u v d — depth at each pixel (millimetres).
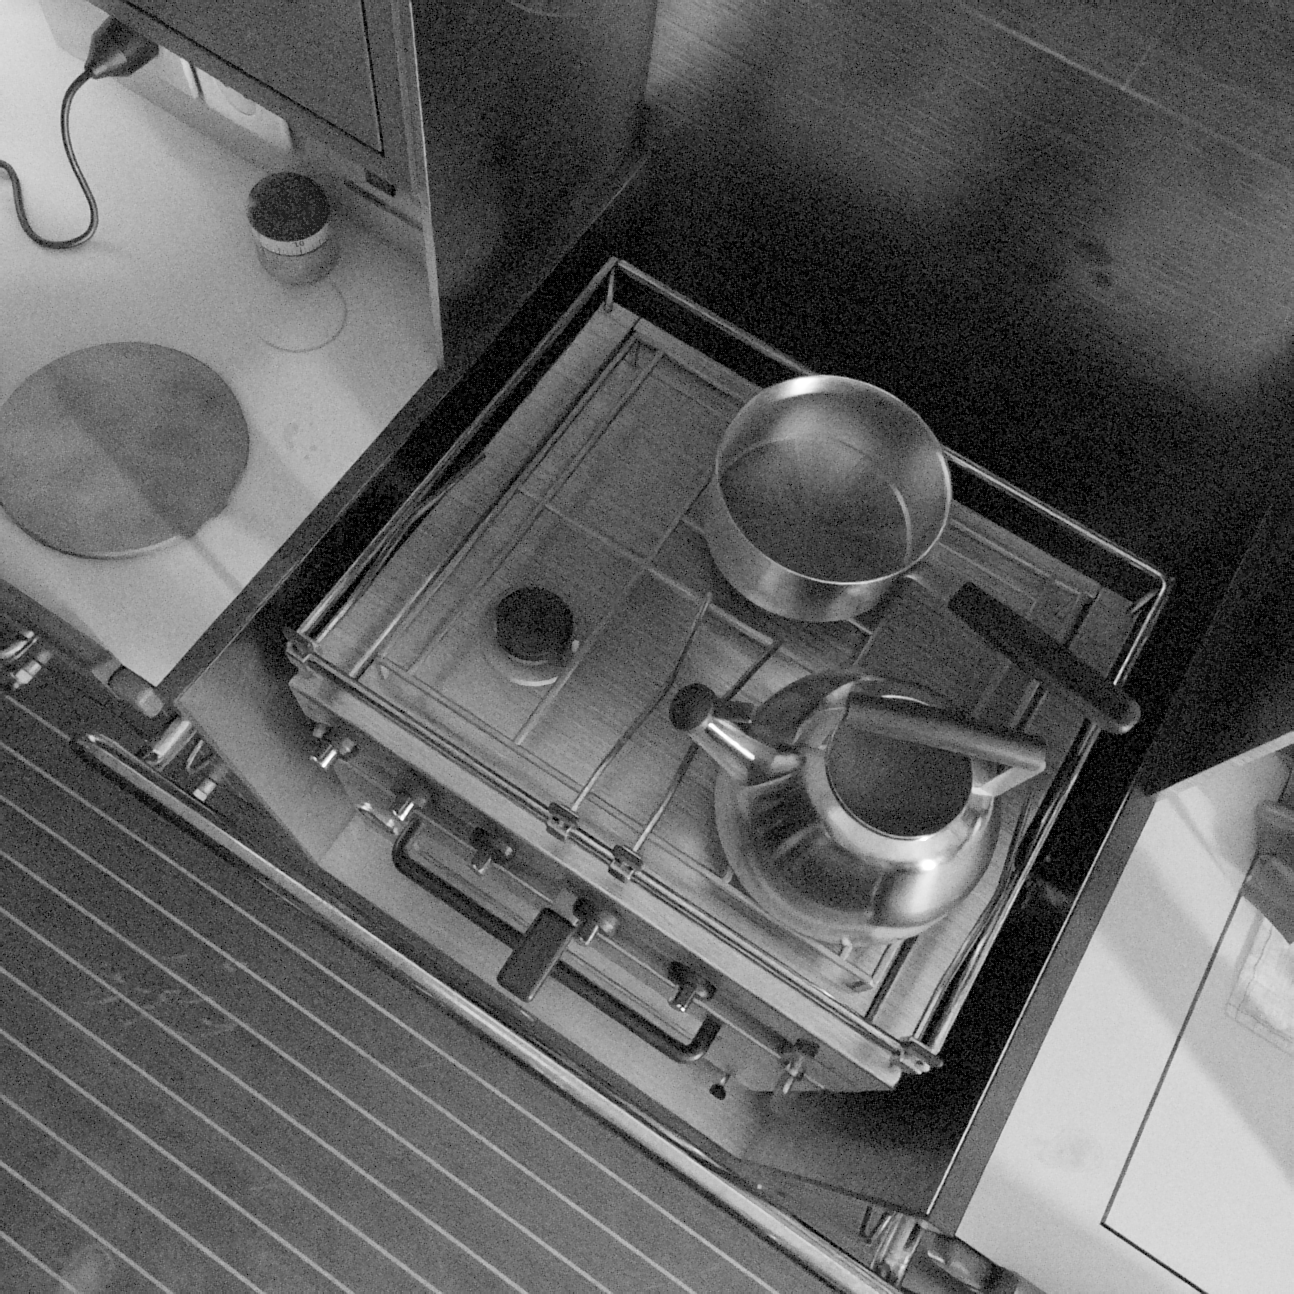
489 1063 1548
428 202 716
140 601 795
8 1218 1440
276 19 650
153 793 680
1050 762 833
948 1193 700
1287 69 357
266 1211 1464
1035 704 858
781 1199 1358
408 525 803
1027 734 601
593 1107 637
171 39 726
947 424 1034
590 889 781
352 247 918
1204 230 753
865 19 767
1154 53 375
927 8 738
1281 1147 726
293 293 898
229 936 1580
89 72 841
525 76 734
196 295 889
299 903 665
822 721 630
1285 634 748
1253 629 806
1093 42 382
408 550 853
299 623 877
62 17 925
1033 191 799
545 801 806
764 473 864
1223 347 814
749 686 850
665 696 841
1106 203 775
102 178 922
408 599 839
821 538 848
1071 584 857
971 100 771
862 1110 939
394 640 797
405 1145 1504
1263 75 362
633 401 932
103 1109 1492
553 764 816
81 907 1579
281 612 836
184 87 887
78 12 906
